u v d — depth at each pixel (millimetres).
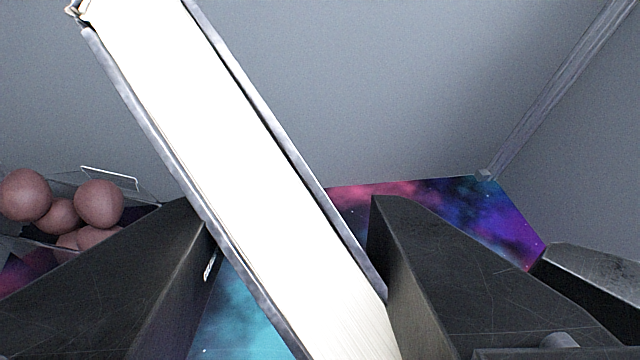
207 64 98
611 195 607
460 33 544
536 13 548
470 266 79
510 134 791
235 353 513
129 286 67
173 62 98
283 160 98
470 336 58
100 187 435
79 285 67
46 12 391
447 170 847
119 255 77
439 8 502
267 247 97
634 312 105
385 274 97
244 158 98
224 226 98
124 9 97
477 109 696
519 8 534
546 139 728
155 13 98
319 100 583
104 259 75
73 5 94
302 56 511
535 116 718
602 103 610
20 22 393
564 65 645
